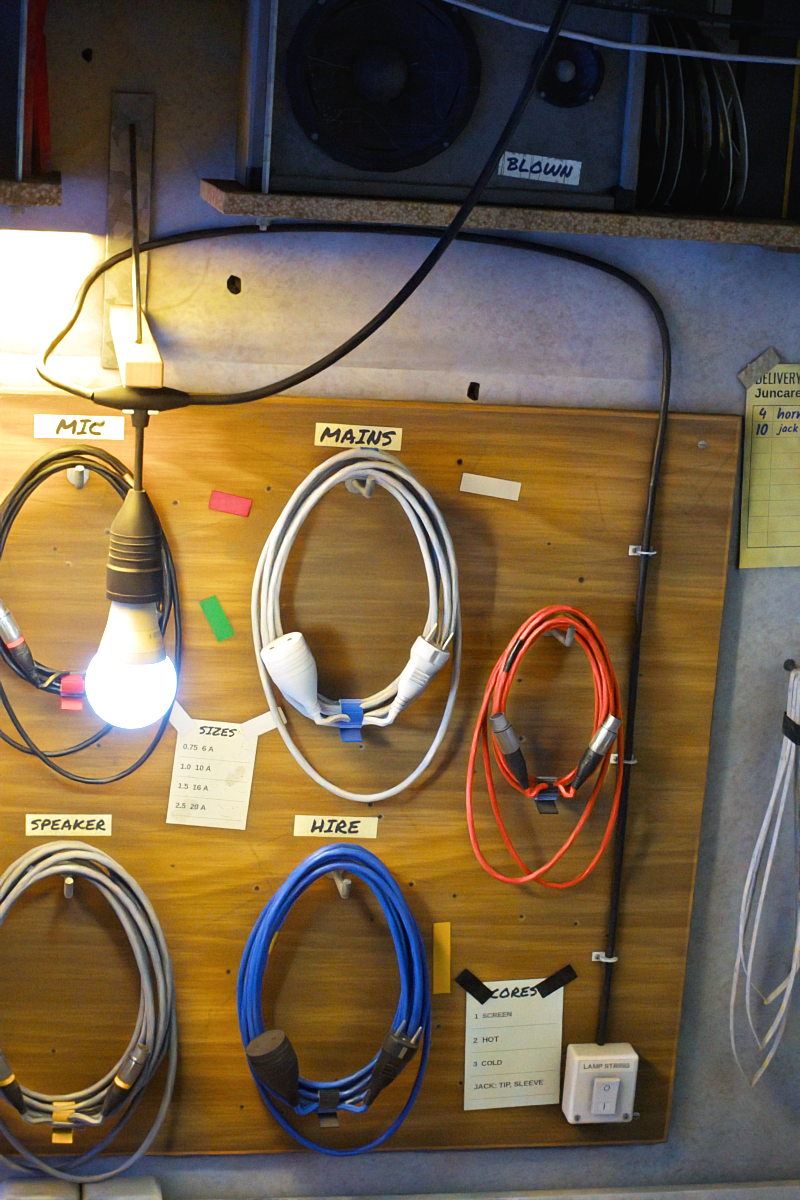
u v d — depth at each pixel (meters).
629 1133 2.226
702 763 2.139
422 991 2.092
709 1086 2.250
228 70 1.919
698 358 2.058
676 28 1.786
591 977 2.175
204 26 1.906
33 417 1.945
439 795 2.099
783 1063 2.259
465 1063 2.172
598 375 2.045
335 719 1.995
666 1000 2.196
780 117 1.841
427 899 2.123
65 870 1.986
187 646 2.020
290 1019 2.129
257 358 1.985
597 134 1.722
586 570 2.070
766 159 1.848
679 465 2.061
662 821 2.147
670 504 2.069
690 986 2.217
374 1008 2.142
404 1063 2.073
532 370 2.033
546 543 2.056
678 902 2.172
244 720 2.047
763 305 2.056
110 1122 2.123
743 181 1.822
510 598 2.064
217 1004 2.112
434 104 1.705
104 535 1.982
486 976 2.154
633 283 2.020
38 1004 2.080
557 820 2.127
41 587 1.983
